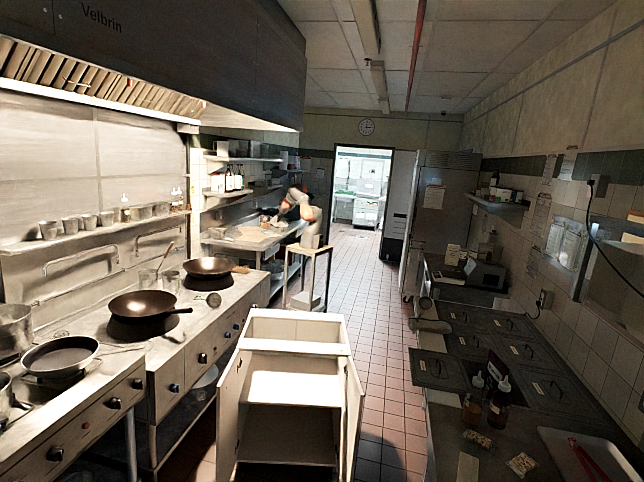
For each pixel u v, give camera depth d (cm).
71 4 80.8
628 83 155.3
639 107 145.9
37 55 154.5
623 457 112.5
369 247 734.4
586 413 137.2
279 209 431.4
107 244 219.2
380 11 206.2
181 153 299.1
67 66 169.4
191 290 250.8
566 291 184.3
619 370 137.3
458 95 425.5
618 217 150.1
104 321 198.3
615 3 173.9
